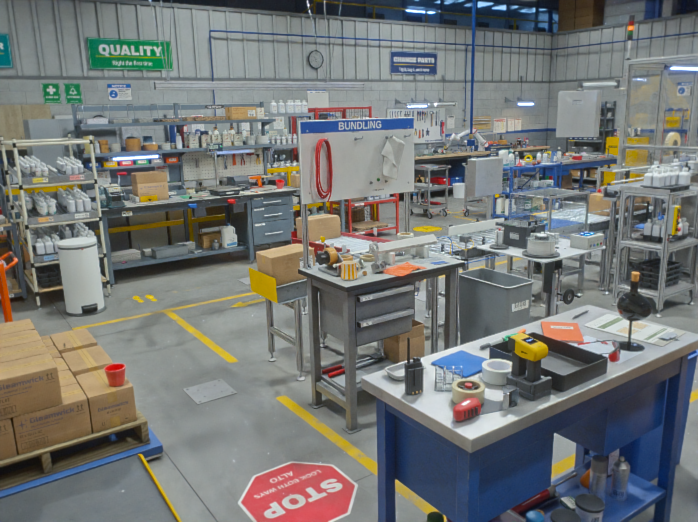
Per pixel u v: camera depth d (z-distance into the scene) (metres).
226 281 6.878
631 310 2.302
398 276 3.507
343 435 3.536
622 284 5.657
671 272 5.503
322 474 3.159
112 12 9.391
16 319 5.749
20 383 2.932
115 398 3.210
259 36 10.782
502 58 14.267
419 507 2.877
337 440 3.483
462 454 1.842
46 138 6.877
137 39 9.666
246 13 10.598
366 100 12.309
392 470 2.232
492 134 14.526
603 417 2.343
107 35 9.409
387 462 2.209
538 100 15.231
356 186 3.789
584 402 2.136
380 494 2.260
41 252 5.962
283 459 3.306
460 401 1.940
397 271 3.578
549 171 11.284
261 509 2.892
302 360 4.248
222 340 5.078
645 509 2.553
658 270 5.407
